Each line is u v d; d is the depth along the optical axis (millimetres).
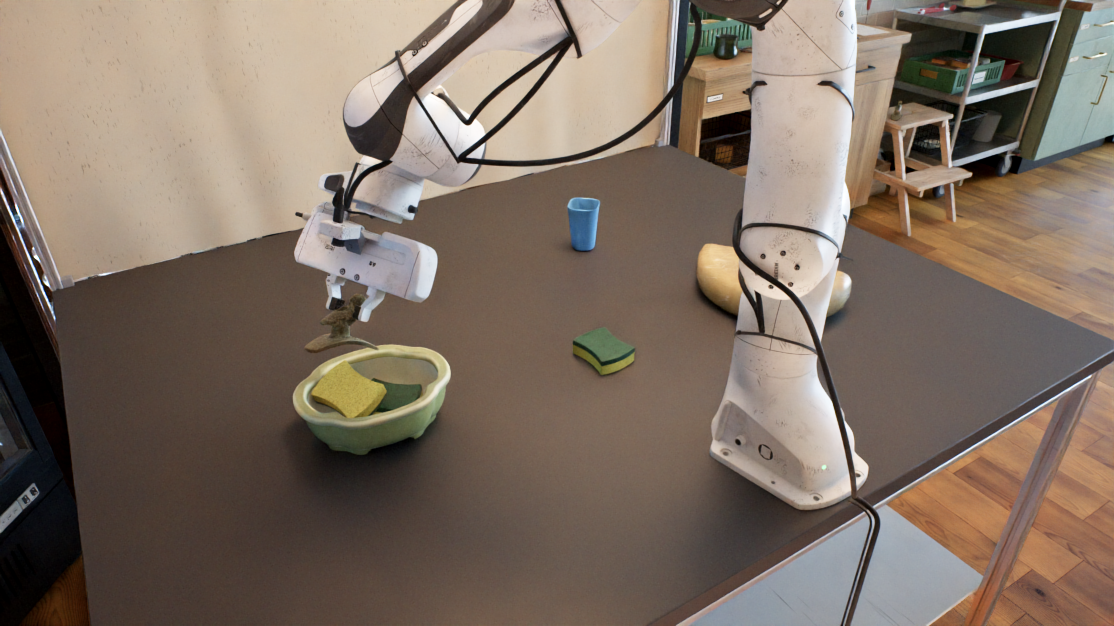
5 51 1305
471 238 1671
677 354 1285
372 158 972
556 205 1820
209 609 863
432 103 883
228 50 1487
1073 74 3982
